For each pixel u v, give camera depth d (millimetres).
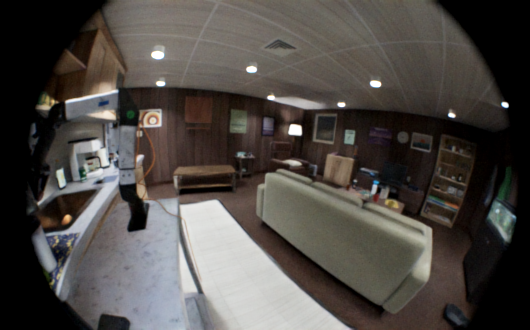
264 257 1465
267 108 4119
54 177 396
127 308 150
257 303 951
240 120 3770
